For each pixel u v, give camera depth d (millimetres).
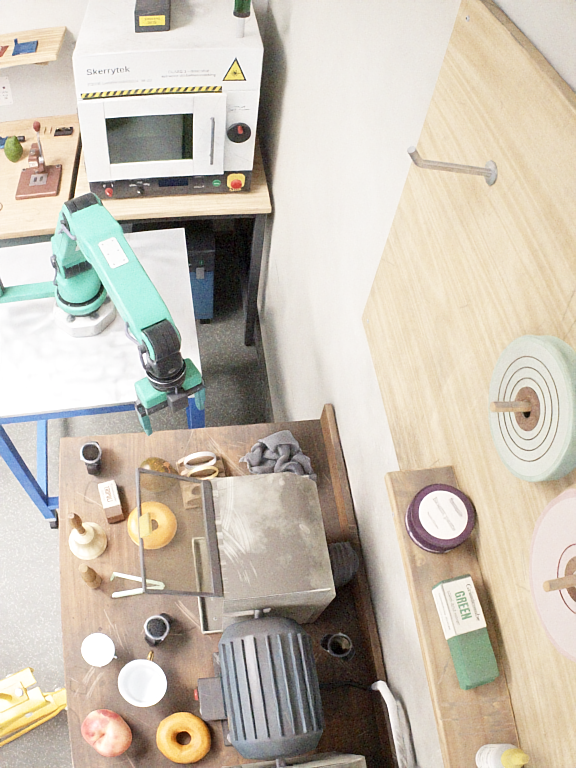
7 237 1806
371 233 1021
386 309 914
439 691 571
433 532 633
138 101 1547
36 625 1905
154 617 1090
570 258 453
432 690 574
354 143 1066
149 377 1009
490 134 551
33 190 1870
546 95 447
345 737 1068
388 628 1067
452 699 567
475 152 587
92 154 1672
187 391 1072
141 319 956
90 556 1189
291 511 965
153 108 1577
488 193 573
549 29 452
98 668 1081
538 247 498
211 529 926
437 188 691
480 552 649
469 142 597
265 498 971
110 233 1018
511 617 578
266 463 1348
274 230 2026
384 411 1028
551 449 460
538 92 458
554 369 455
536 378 480
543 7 451
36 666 1831
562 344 465
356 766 793
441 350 726
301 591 899
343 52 1070
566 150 435
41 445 2040
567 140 432
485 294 604
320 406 1518
